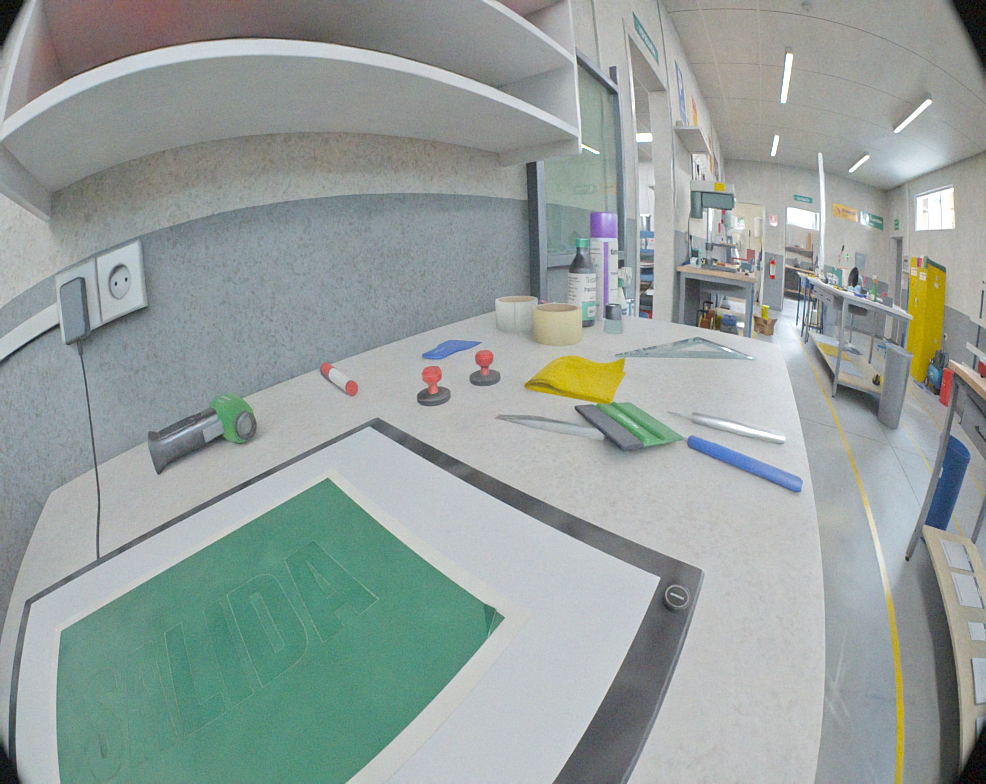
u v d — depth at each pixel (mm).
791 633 123
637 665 132
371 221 650
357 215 623
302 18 384
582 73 1163
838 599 876
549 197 1100
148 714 81
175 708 92
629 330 700
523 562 197
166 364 394
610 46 1334
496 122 630
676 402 388
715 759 90
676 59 2454
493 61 676
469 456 320
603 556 194
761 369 468
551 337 617
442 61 656
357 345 675
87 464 283
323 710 117
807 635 117
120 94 148
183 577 166
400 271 724
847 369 2608
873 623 680
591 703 121
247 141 429
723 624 145
